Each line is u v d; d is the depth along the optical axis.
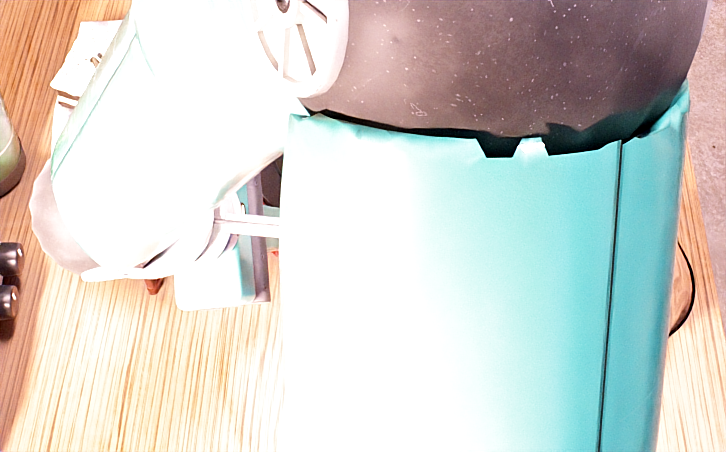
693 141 1.936
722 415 0.867
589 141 0.219
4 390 0.827
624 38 0.204
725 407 0.872
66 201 0.487
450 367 0.222
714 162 1.910
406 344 0.223
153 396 0.836
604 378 0.232
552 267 0.216
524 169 0.208
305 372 0.246
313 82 0.213
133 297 0.887
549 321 0.220
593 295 0.222
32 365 0.842
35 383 0.833
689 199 0.998
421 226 0.213
